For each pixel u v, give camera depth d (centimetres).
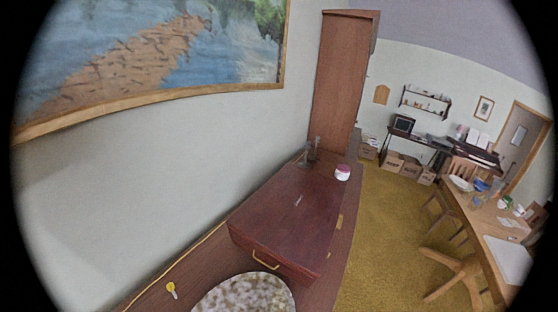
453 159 113.2
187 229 41.7
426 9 84.5
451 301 54.4
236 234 36.6
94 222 17.1
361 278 90.8
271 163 82.0
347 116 95.4
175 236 37.7
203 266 33.5
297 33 62.1
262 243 31.8
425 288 71.8
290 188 50.7
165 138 29.5
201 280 29.9
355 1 118.1
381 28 167.6
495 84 115.3
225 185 53.8
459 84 158.9
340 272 35.1
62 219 11.3
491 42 66.3
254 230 34.8
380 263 100.4
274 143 78.0
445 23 89.0
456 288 61.6
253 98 52.8
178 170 34.8
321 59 88.8
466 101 160.4
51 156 9.7
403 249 109.3
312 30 74.0
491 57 88.3
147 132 25.3
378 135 283.0
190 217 42.0
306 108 103.4
